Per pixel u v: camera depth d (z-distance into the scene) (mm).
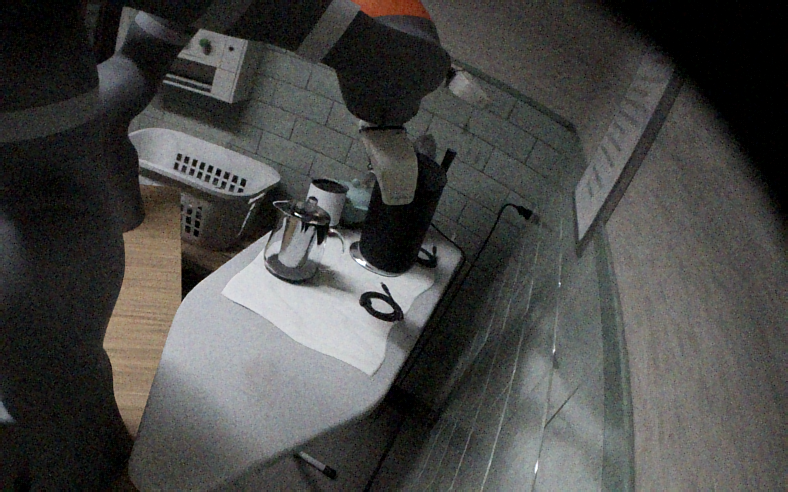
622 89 594
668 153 310
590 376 339
